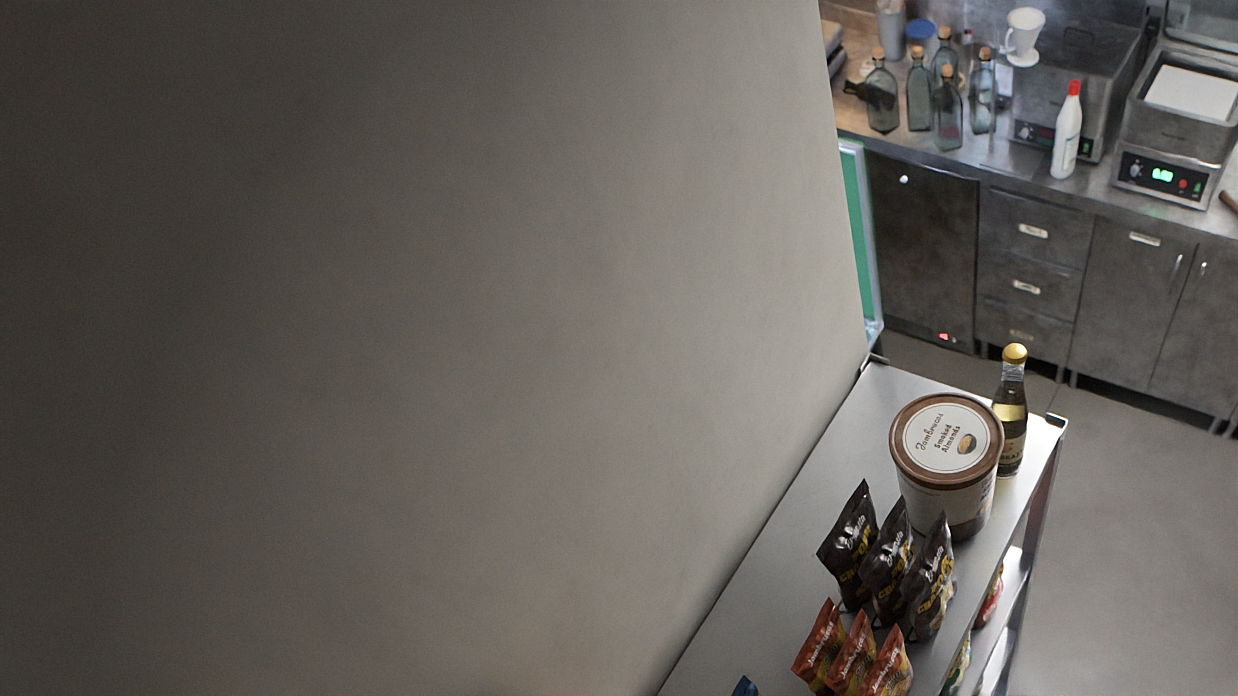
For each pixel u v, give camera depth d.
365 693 0.515
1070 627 2.717
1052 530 2.886
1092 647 2.684
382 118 0.390
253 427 0.390
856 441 1.025
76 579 0.346
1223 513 2.909
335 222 0.388
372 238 0.408
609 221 0.555
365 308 0.418
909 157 2.457
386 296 0.427
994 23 2.492
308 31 0.348
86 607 0.354
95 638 0.361
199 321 0.352
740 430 0.841
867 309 2.372
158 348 0.342
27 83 0.277
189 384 0.357
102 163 0.303
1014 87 2.273
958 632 0.907
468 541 0.547
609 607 0.740
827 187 0.815
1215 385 2.788
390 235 0.416
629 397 0.649
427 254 0.439
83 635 0.357
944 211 2.612
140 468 0.352
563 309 0.547
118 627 0.368
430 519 0.510
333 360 0.413
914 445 0.837
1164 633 2.703
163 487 0.364
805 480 1.000
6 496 0.314
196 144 0.327
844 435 1.030
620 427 0.653
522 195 0.481
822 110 0.751
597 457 0.641
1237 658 2.661
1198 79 2.176
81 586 0.349
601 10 0.483
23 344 0.302
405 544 0.500
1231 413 2.911
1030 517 1.283
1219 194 2.292
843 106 2.519
